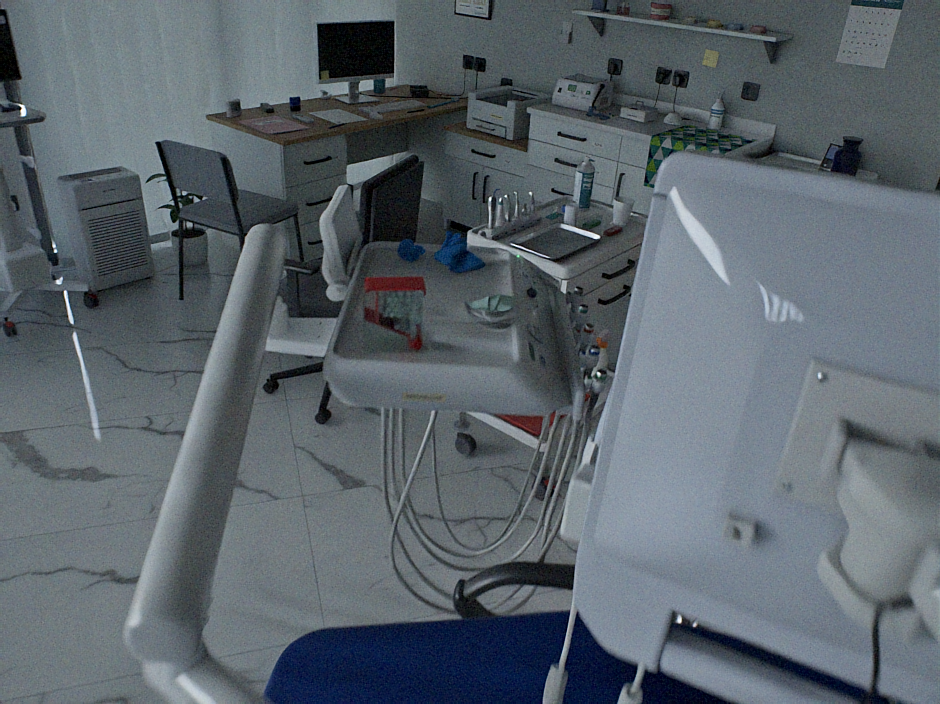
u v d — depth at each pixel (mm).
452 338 1354
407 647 1505
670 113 3872
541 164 4153
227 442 1032
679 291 587
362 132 4951
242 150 4026
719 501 603
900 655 595
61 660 1995
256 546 2387
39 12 3500
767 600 627
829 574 484
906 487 439
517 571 1616
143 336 3484
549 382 1306
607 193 3945
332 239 1467
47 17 3528
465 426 2803
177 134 4231
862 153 3534
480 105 4376
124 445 2787
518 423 2629
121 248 3824
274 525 2472
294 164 3884
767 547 597
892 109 3393
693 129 3804
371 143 5046
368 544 2421
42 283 3587
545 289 1697
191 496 941
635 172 3798
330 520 2506
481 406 1283
